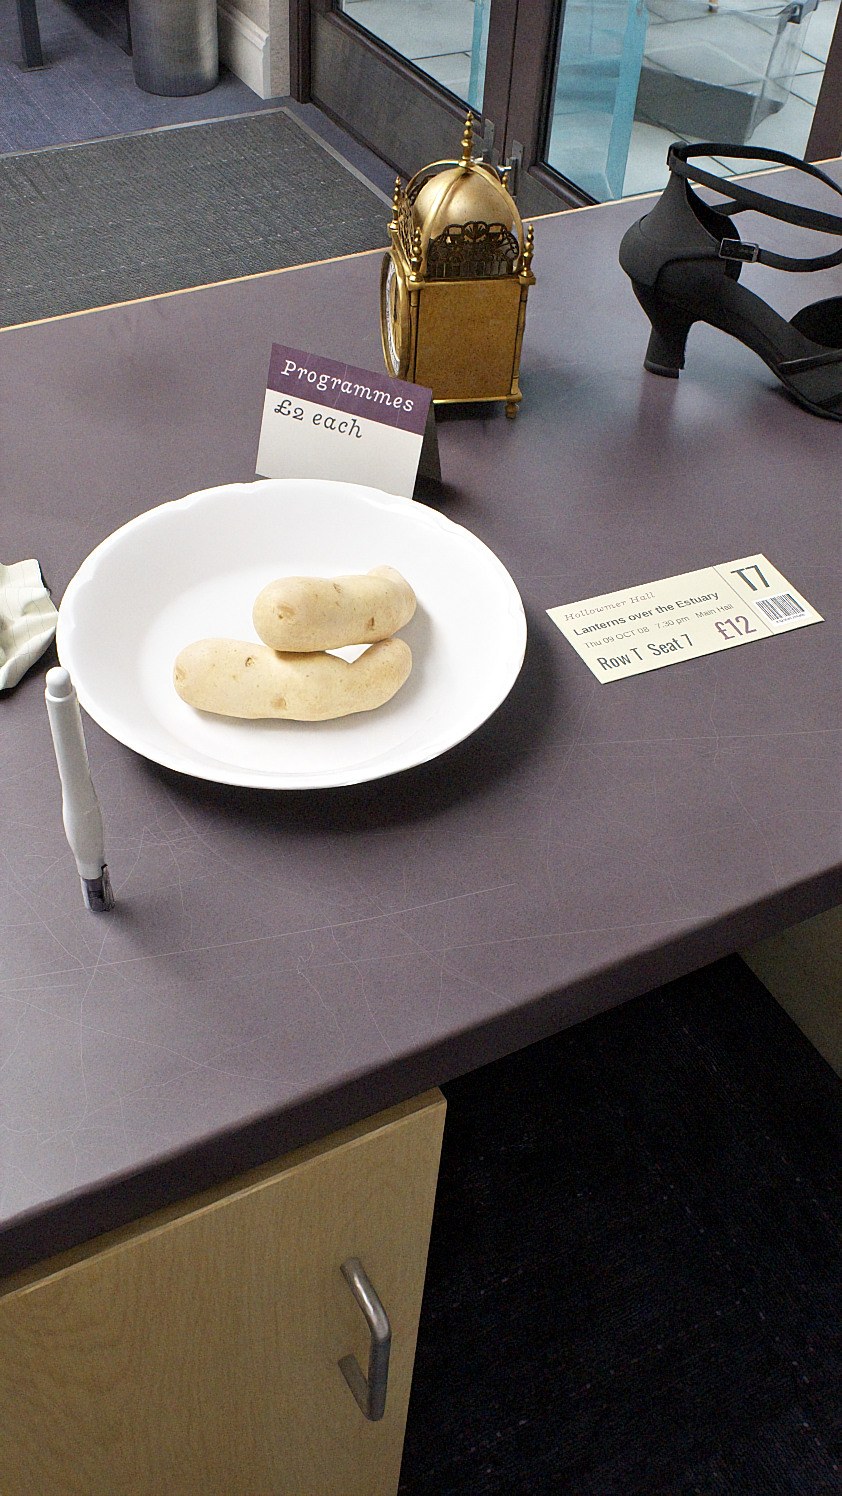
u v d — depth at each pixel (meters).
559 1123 1.563
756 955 1.697
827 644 0.766
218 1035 0.580
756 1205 1.505
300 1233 0.631
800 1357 1.393
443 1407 1.346
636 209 1.123
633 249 0.882
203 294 0.998
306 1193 0.607
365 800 0.673
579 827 0.667
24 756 0.683
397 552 0.772
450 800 0.675
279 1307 0.675
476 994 0.599
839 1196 1.516
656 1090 1.597
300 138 3.314
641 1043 1.640
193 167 3.183
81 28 3.769
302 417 0.823
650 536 0.825
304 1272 0.662
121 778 0.676
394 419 0.800
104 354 0.937
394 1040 0.582
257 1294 0.653
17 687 0.715
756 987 1.701
